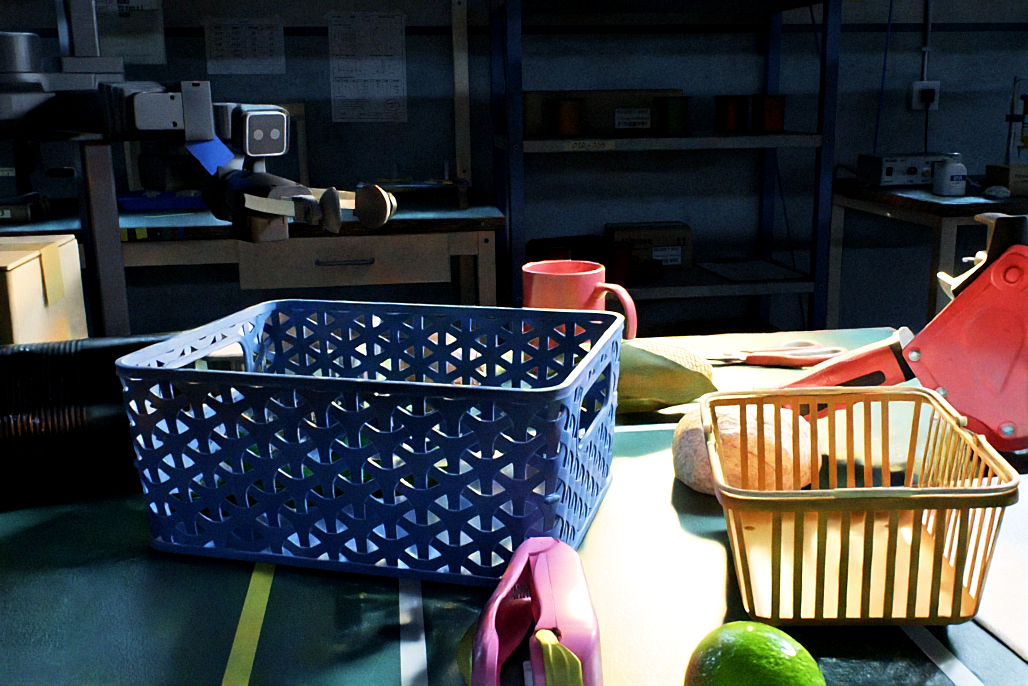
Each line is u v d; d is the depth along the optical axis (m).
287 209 0.935
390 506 0.566
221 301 2.987
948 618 0.497
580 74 2.979
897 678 0.474
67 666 0.494
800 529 0.486
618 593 0.558
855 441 0.793
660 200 3.097
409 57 2.904
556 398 0.531
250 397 0.569
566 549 0.526
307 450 0.570
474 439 0.543
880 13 3.058
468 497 0.553
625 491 0.700
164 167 1.047
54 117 1.144
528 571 0.529
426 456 0.552
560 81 2.976
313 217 0.895
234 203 1.034
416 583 0.572
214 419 0.580
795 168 3.131
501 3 2.588
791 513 0.638
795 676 0.394
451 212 2.375
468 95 2.891
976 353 0.748
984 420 0.760
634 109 2.805
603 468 0.686
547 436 0.536
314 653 0.502
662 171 3.077
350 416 0.557
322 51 2.868
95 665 0.494
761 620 0.508
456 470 0.551
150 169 1.074
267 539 0.594
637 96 2.801
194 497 0.624
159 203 2.533
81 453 0.694
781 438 0.636
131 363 0.611
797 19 3.029
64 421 0.683
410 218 2.271
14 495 0.709
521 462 0.539
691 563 0.592
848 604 0.532
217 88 2.853
